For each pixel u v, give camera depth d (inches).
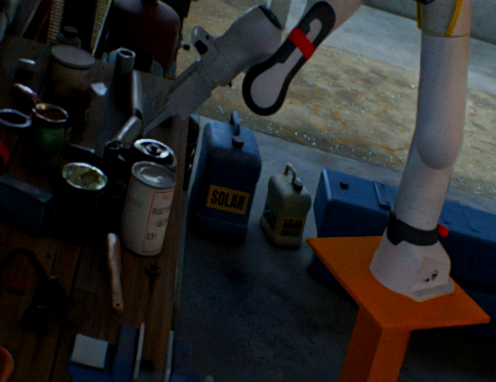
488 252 166.62
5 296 78.87
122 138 102.85
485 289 169.72
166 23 142.30
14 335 75.26
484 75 296.51
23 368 72.49
